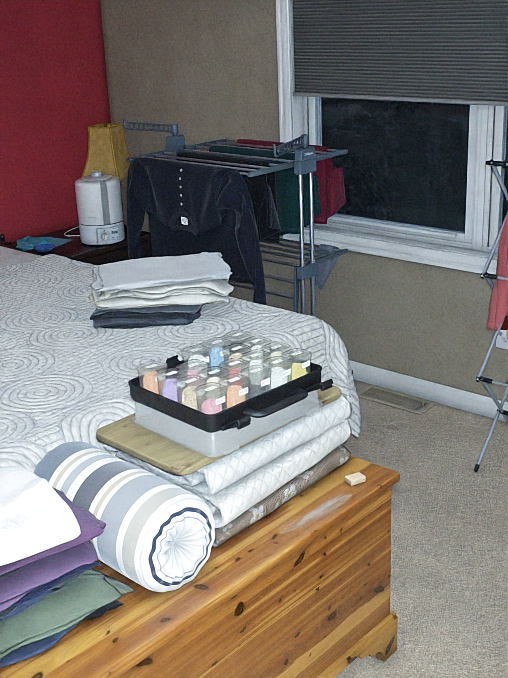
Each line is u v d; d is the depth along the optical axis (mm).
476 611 2650
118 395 2516
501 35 3367
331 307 4245
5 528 1661
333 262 4068
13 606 1685
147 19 4500
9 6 4315
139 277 3056
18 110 4460
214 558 2002
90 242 4393
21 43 4400
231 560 1992
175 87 4505
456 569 2844
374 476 2310
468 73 3494
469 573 2822
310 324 3010
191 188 3611
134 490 1894
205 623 1881
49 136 4621
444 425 3778
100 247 4371
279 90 4069
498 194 3621
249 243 3521
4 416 2439
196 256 3249
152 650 1752
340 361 3063
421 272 3866
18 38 4383
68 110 4674
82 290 3471
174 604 1856
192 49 4362
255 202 3689
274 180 3663
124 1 4569
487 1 3361
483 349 3773
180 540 1905
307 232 4198
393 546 2975
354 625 2337
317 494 2239
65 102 4651
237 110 4284
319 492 2247
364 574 2323
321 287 4143
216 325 3047
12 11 4331
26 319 3184
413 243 3877
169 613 1829
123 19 4609
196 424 1961
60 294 3439
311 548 2119
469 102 3509
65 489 1985
